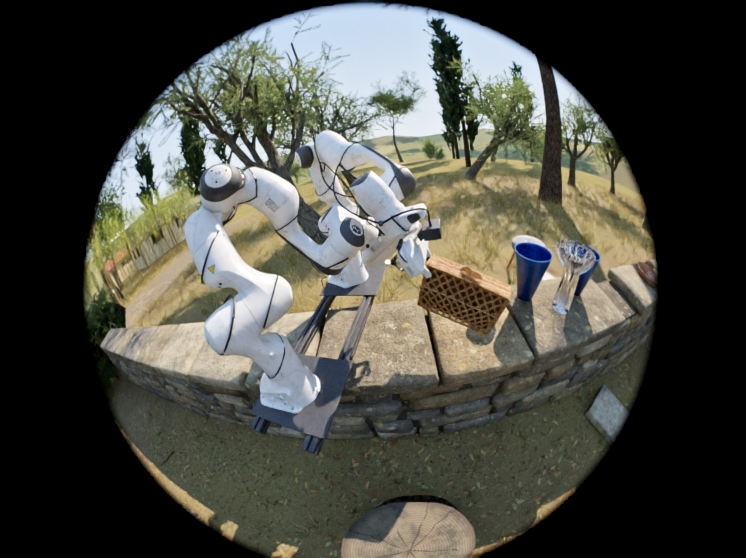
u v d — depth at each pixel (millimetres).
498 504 592
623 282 709
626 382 694
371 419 944
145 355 982
